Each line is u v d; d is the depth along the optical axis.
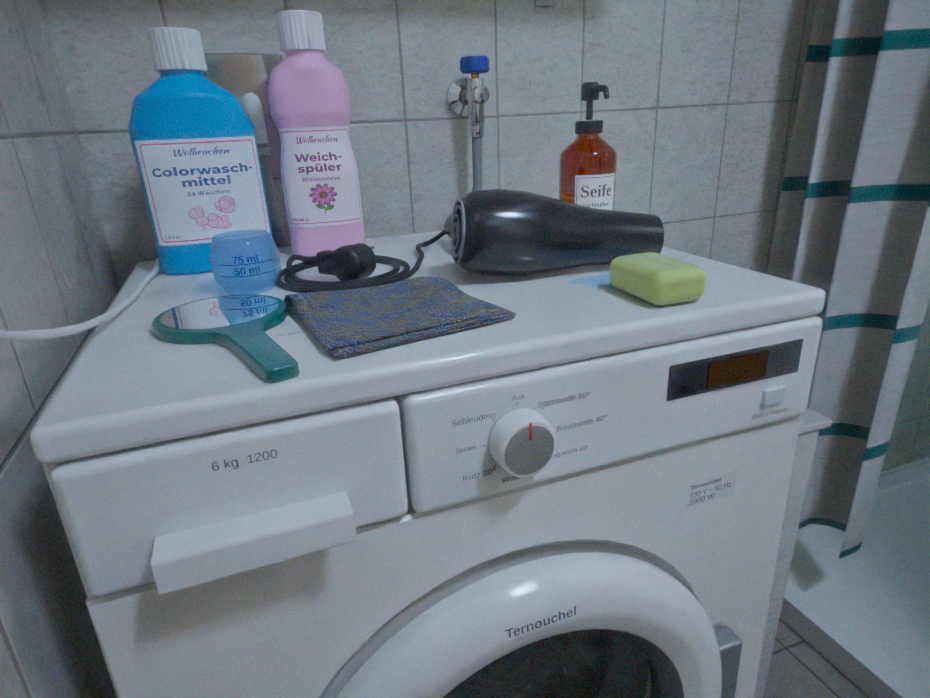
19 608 0.392
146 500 0.372
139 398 0.374
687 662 0.568
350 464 0.414
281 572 0.429
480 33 0.900
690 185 1.121
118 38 0.752
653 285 0.488
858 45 0.982
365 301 0.530
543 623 0.478
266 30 0.803
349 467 0.414
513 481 0.470
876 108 0.938
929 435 1.662
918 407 1.602
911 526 1.458
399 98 0.889
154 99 0.614
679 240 1.154
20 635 0.388
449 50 0.892
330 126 0.699
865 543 1.408
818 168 1.044
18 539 0.406
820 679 1.132
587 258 0.598
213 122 0.639
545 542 0.511
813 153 1.033
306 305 0.513
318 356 0.427
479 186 0.922
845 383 1.124
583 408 0.471
